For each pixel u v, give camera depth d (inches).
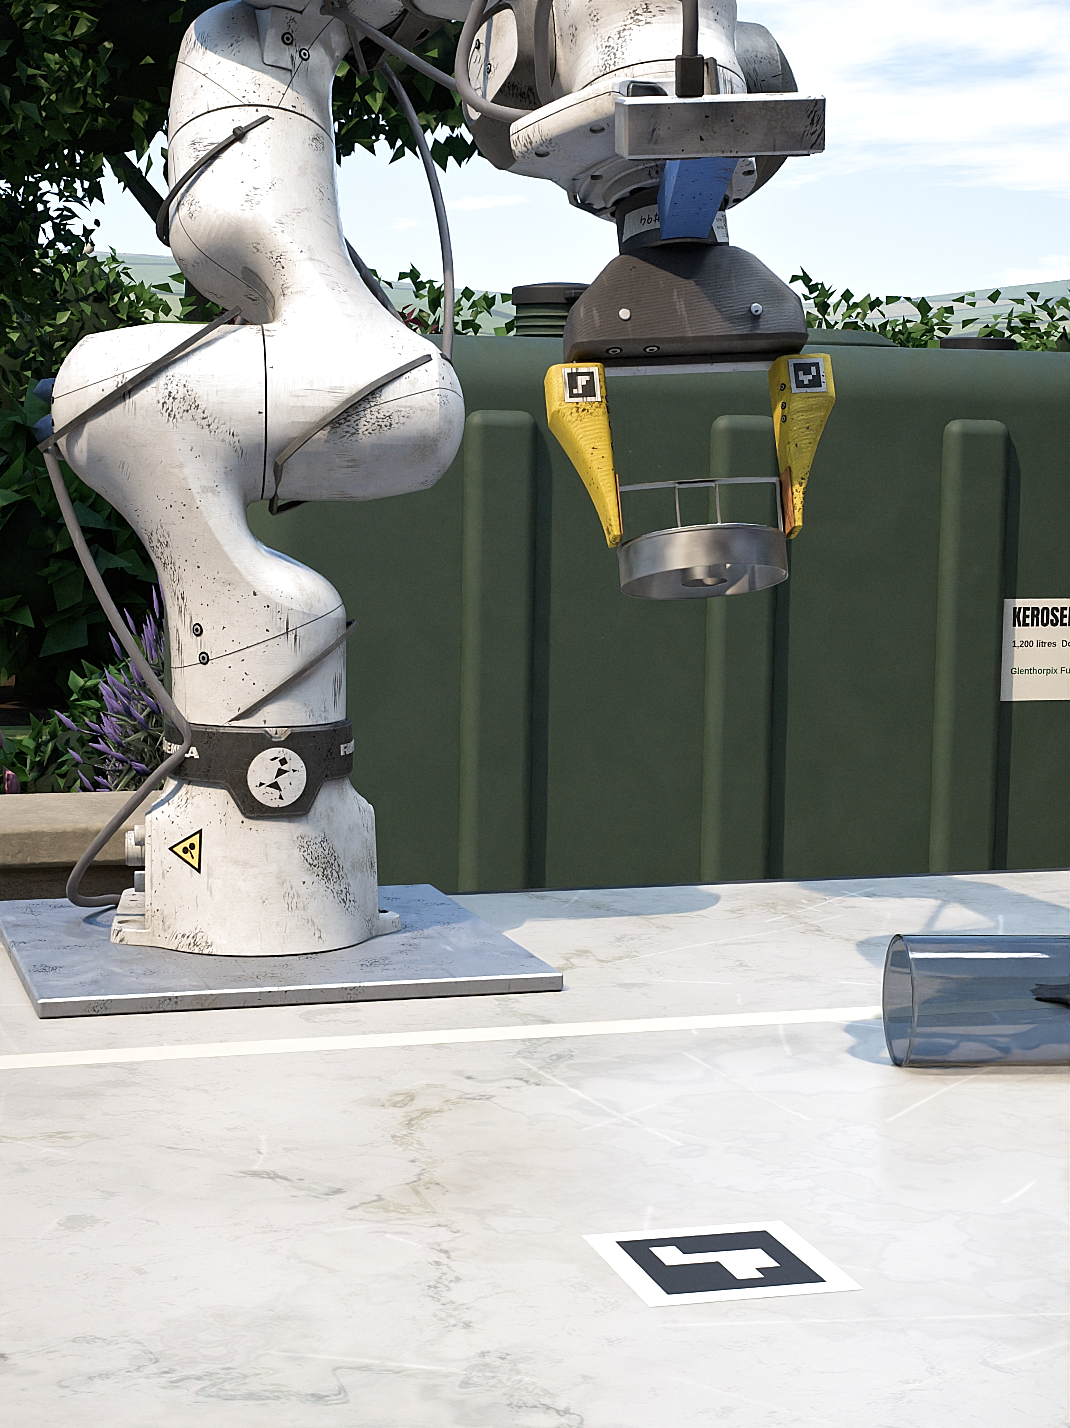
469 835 117.03
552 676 118.08
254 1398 33.89
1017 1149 46.53
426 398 60.68
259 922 60.56
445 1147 46.03
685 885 74.50
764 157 52.33
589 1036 54.82
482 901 70.73
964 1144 46.80
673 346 46.77
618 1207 42.58
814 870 123.11
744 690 120.18
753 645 120.08
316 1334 36.33
